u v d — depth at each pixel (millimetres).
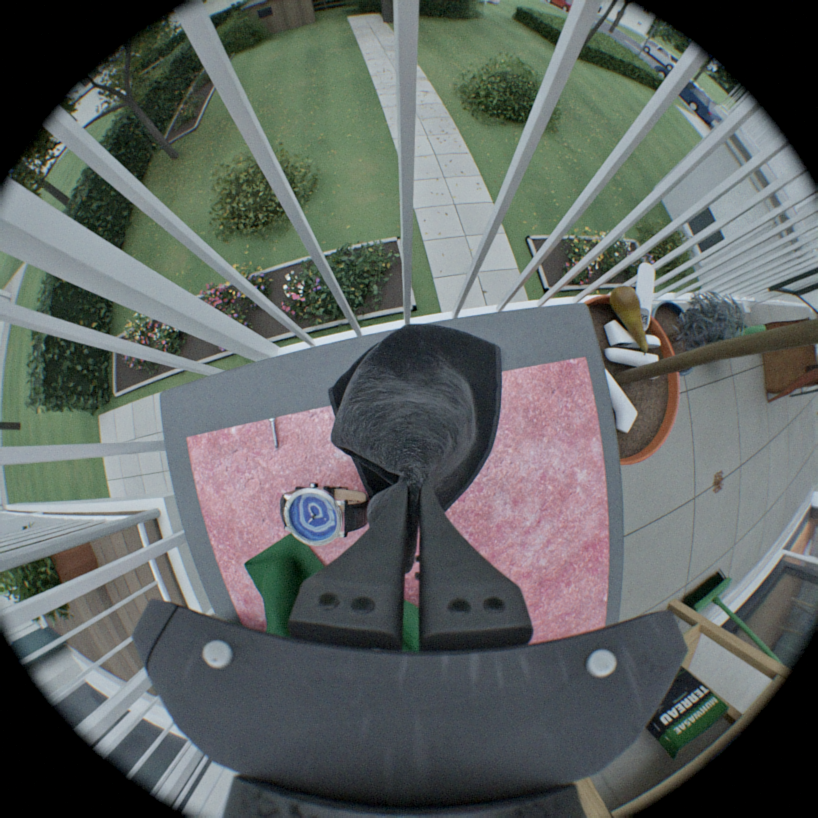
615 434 254
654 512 777
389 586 62
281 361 255
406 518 95
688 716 280
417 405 171
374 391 189
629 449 515
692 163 156
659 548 770
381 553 73
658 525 774
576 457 252
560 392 254
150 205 152
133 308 263
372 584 61
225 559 246
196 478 249
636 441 516
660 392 521
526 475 251
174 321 340
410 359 229
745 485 779
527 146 191
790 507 770
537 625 244
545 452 252
